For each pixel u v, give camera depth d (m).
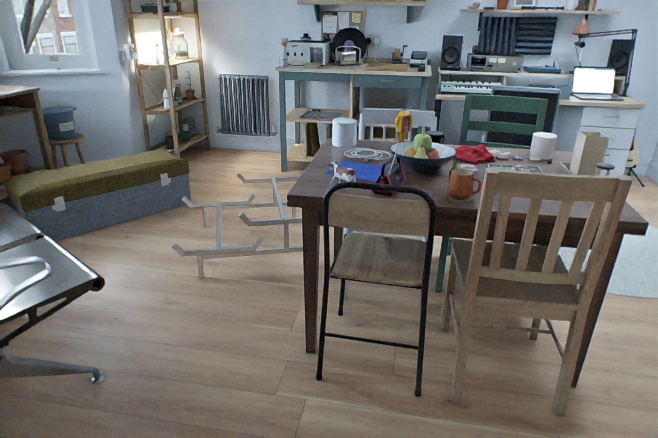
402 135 2.318
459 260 1.894
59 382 1.888
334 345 2.116
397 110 2.492
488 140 3.363
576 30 3.794
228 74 4.617
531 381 1.927
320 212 1.806
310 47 4.070
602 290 1.709
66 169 3.157
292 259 2.831
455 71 4.019
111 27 3.777
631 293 2.534
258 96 4.674
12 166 3.413
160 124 4.598
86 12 3.777
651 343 2.157
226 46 4.595
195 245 2.980
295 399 1.823
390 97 4.506
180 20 4.577
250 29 4.493
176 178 3.456
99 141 4.053
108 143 4.086
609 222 1.456
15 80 3.666
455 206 1.653
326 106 4.648
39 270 1.877
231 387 1.875
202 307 2.369
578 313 1.628
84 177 3.040
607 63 3.814
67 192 2.966
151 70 4.364
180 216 3.385
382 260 1.886
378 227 1.610
